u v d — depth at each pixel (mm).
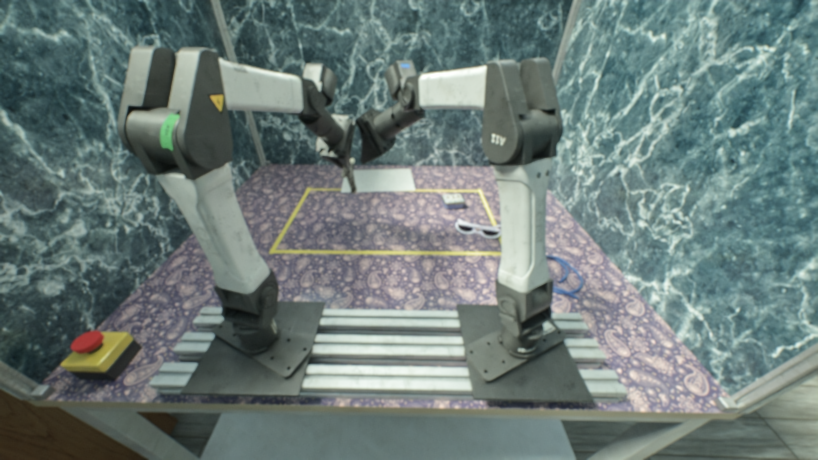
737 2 501
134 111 303
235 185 1110
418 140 1250
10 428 643
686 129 588
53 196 530
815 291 402
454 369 500
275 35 1025
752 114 478
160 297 679
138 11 695
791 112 430
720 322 521
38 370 511
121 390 507
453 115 1184
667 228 627
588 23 905
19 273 484
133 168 687
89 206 591
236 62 1073
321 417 1017
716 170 531
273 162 1323
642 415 494
